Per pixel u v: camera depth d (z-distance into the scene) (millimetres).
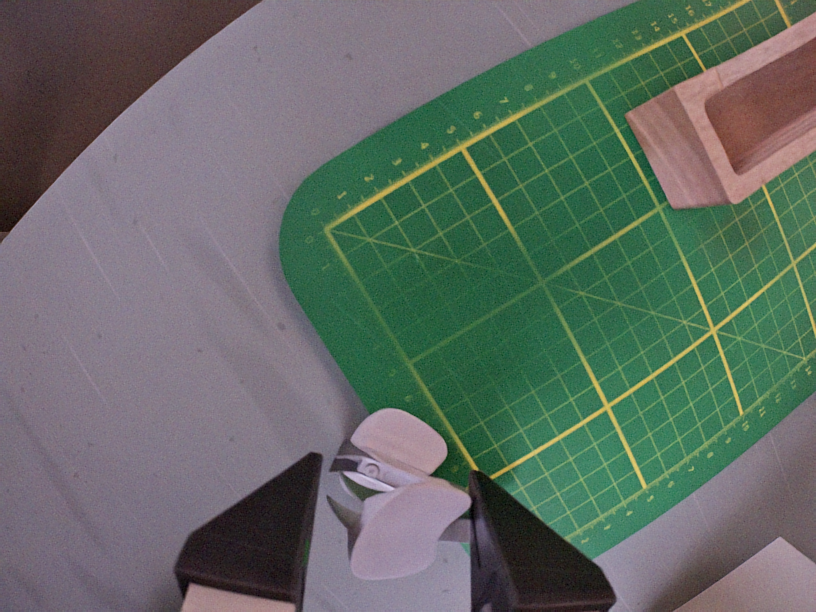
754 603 159
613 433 166
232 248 162
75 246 161
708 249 159
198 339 165
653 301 161
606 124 154
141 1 401
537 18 152
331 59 154
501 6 152
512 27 153
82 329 165
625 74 152
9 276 162
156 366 166
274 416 168
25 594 180
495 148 155
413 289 160
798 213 157
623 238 158
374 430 161
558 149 155
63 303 164
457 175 156
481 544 126
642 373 164
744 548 177
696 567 178
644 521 171
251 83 155
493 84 153
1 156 443
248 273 163
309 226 158
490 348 163
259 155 158
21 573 179
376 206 157
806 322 162
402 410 165
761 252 159
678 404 165
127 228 161
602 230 158
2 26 321
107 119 548
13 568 179
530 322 162
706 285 160
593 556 173
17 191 519
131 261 162
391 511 125
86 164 157
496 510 130
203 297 163
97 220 160
